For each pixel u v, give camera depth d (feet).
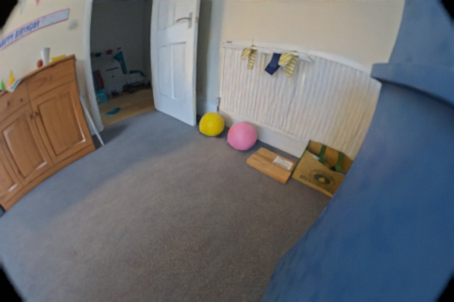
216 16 3.267
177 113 4.901
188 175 2.879
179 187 2.598
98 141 3.522
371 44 1.516
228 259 1.620
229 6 2.901
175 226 1.948
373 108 1.913
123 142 3.608
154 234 1.769
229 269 1.501
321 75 2.363
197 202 2.373
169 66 4.168
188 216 2.128
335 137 2.702
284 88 3.001
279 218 2.204
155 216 2.025
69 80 1.825
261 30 2.850
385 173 0.354
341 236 0.517
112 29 6.320
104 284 0.886
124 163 2.919
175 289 1.176
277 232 1.988
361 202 0.471
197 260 1.565
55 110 1.746
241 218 2.189
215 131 3.896
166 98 4.979
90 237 1.362
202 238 1.850
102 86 7.422
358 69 1.815
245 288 1.283
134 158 3.109
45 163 1.729
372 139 0.506
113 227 1.664
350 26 1.621
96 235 1.437
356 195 0.538
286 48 2.525
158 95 5.267
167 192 2.463
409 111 0.237
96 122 3.774
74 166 2.479
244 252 1.717
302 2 1.931
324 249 0.618
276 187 2.789
